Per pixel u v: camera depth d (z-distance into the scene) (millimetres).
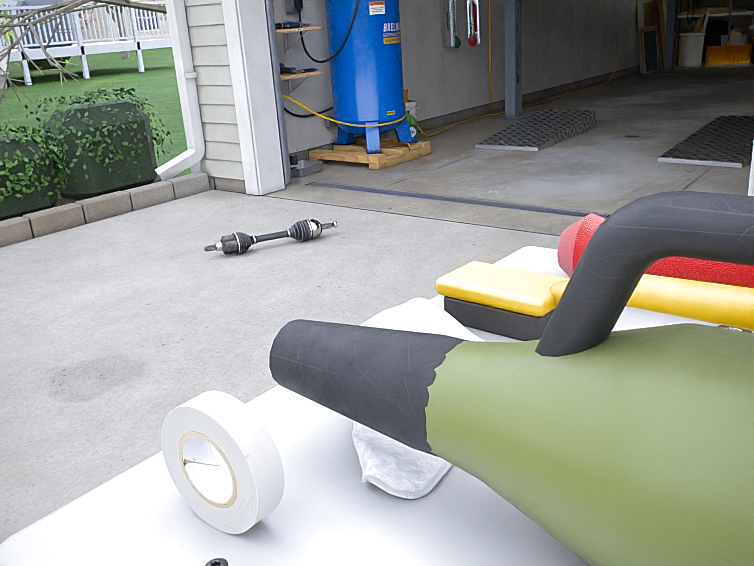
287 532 387
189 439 388
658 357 289
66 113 4314
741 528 250
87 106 4458
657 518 267
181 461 393
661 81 9006
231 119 4489
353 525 389
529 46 7713
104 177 4427
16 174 3987
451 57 6644
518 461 315
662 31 10294
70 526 404
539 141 5433
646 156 4872
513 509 393
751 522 248
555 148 5348
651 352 294
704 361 281
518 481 318
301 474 436
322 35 5340
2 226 3789
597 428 287
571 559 355
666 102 7234
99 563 374
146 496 425
